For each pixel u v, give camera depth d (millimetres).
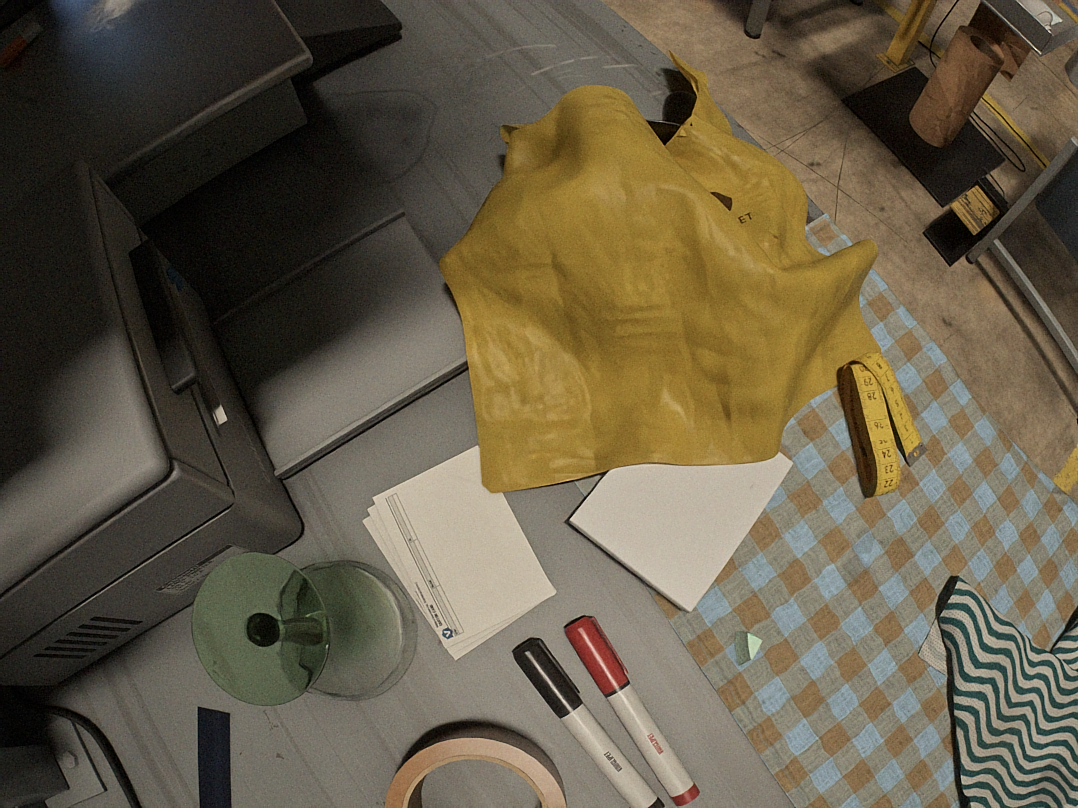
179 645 381
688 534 376
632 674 375
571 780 352
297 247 481
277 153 515
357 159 508
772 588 388
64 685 366
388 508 411
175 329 301
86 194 285
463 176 498
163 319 303
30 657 294
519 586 393
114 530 247
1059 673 341
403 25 567
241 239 486
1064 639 350
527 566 397
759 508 380
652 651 379
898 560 389
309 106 533
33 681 327
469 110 523
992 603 373
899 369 436
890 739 347
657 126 446
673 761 341
